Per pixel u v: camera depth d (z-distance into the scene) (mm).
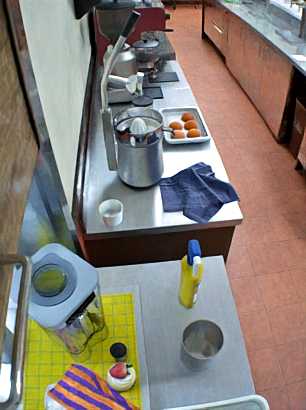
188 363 844
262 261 2152
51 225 787
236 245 2256
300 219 2382
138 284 1035
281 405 1490
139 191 1365
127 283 1098
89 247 1289
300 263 2115
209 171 1426
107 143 1275
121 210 1213
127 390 804
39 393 796
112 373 785
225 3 3841
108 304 989
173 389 847
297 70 2460
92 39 2201
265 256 2177
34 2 687
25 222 771
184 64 4396
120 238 1263
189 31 5544
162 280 1100
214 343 910
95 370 846
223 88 3850
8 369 883
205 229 1268
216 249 1373
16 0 436
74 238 851
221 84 3928
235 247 2245
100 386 803
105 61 1714
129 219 1264
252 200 2541
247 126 3254
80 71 1504
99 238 1253
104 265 1387
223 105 3556
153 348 938
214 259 1146
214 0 4113
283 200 2526
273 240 2265
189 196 1312
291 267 2100
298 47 2611
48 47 849
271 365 1660
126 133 1176
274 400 1516
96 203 1330
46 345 898
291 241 2248
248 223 2384
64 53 1096
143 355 874
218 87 3869
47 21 831
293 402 1490
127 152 1252
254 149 2986
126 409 752
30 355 875
